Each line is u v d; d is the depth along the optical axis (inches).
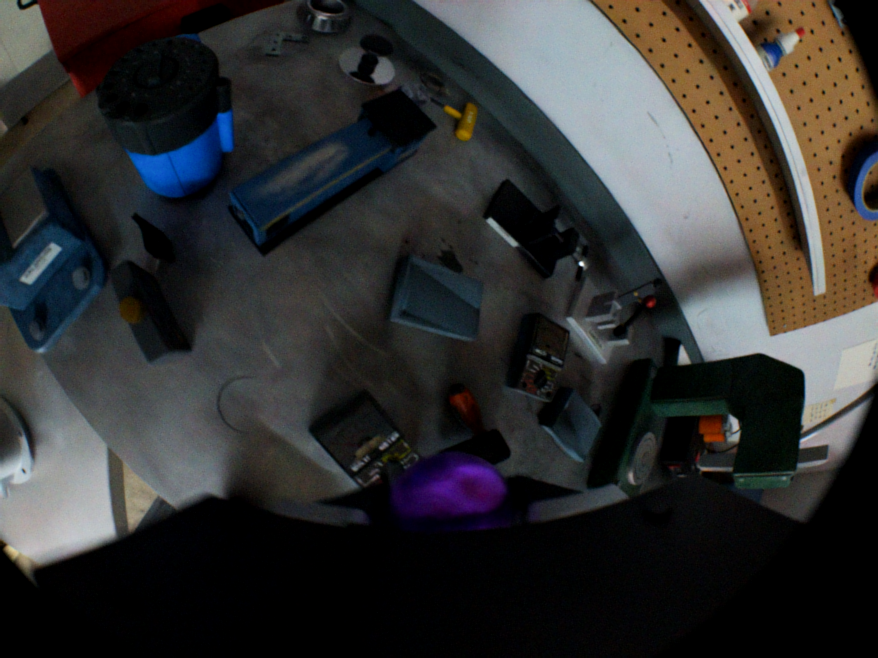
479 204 16.15
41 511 4.16
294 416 9.66
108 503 6.68
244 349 9.80
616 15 10.21
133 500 23.69
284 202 9.86
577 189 19.00
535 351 13.06
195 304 9.58
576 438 12.42
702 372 12.76
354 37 17.14
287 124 13.31
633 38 10.46
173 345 7.27
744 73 6.14
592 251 19.26
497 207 15.85
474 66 17.61
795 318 9.84
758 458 5.57
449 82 18.95
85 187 8.68
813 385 9.15
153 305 7.30
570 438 12.33
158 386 8.07
